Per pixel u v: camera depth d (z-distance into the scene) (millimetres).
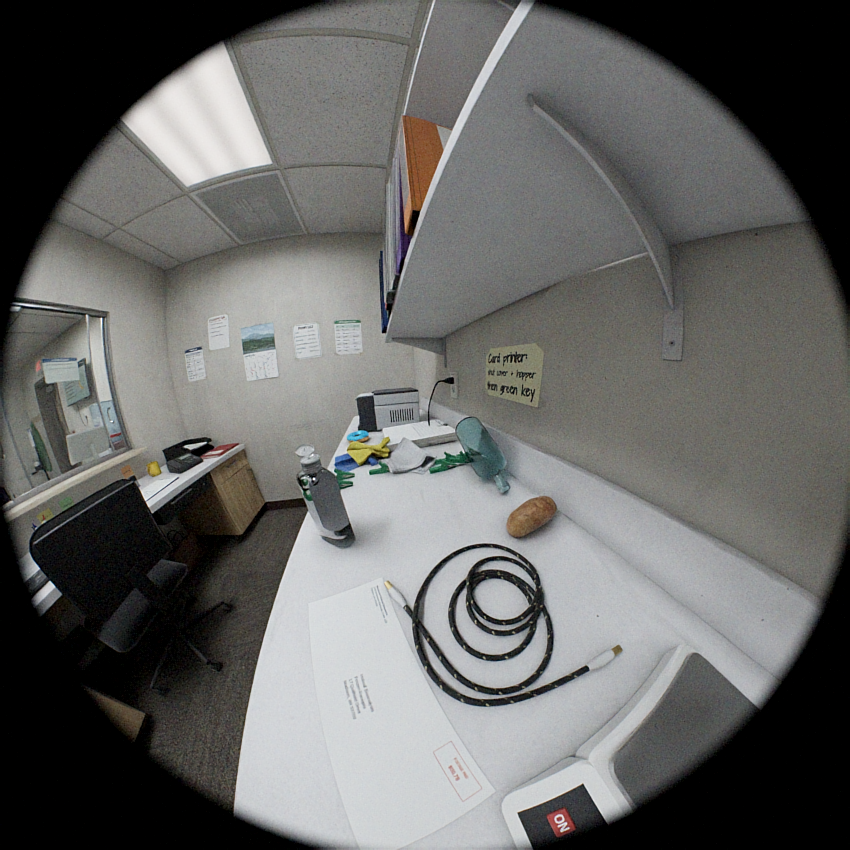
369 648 121
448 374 825
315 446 1438
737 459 65
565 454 309
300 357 1223
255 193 453
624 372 191
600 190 65
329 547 248
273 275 971
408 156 121
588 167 50
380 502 364
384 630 141
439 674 100
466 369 654
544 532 259
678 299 98
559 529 258
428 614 160
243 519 1038
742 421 61
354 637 130
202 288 767
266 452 1304
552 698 62
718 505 80
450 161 70
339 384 1378
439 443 675
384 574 211
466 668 103
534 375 360
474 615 152
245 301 951
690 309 93
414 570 218
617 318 182
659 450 154
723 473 79
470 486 408
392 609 165
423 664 107
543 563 206
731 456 72
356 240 1089
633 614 102
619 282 162
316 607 155
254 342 1065
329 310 1199
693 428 113
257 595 664
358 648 119
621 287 162
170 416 828
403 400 844
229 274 830
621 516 186
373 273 1215
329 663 99
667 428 144
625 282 154
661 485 150
